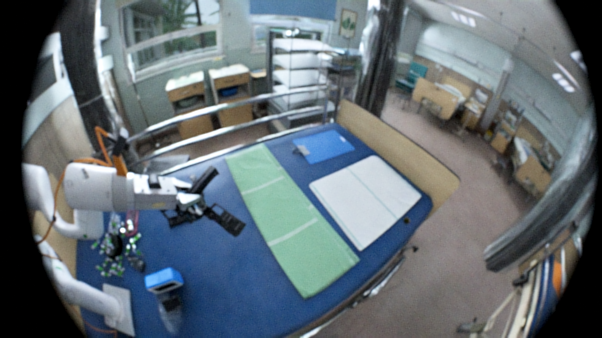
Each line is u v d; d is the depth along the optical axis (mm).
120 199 155
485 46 2414
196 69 1889
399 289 962
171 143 1888
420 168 862
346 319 812
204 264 451
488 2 818
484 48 2470
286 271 479
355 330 742
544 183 986
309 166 883
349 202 724
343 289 452
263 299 407
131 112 1538
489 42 2245
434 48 3831
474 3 1128
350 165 917
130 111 1520
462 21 2200
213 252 493
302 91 1008
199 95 2073
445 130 3168
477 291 760
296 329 344
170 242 475
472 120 3303
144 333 159
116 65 1045
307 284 452
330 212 681
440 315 710
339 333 730
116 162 154
